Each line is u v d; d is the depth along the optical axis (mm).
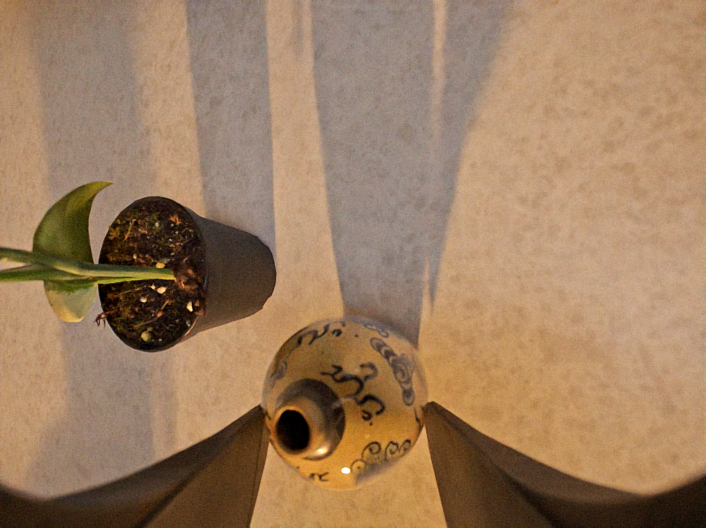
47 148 268
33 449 262
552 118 141
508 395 144
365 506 165
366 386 105
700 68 125
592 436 133
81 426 243
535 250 142
